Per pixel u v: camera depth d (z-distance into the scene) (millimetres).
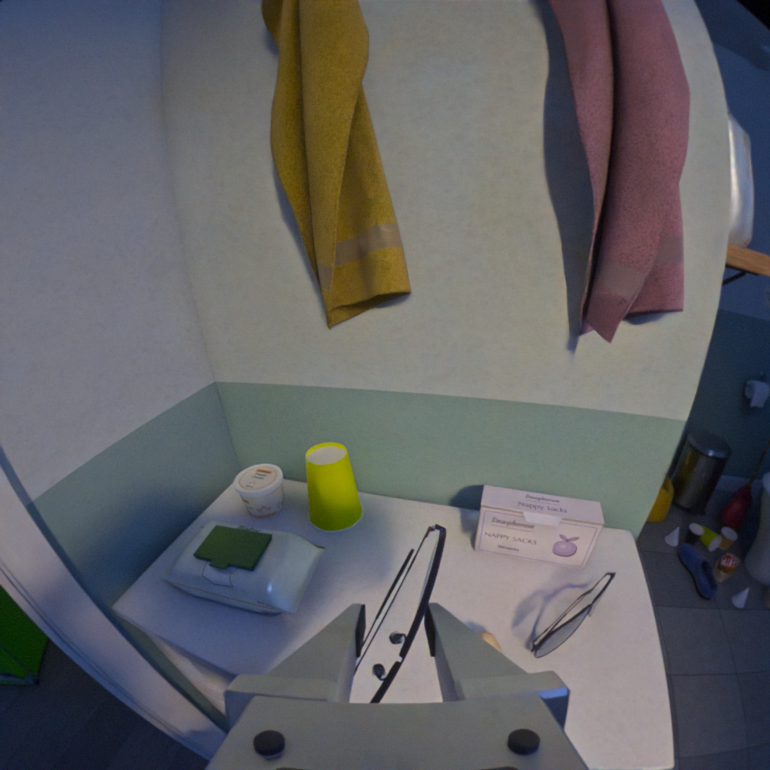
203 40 300
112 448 428
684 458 1479
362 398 523
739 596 996
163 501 522
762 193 846
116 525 441
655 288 290
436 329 435
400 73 288
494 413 466
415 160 339
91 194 324
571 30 181
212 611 406
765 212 884
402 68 284
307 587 402
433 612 153
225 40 297
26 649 949
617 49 167
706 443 1366
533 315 387
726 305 1188
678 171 197
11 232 247
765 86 482
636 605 357
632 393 387
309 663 104
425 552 473
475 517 523
